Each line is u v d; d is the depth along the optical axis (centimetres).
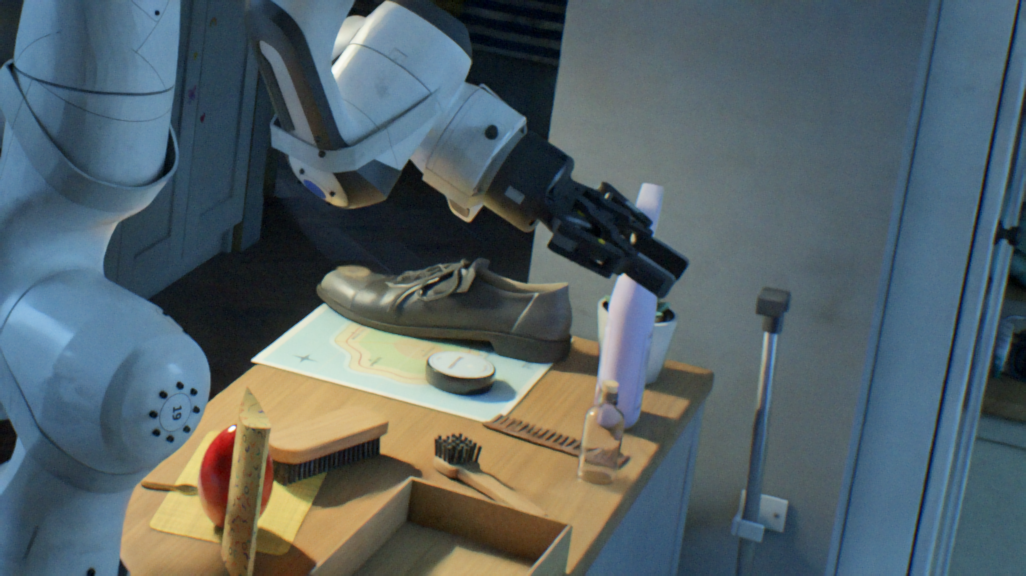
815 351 267.0
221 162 534.7
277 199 597.7
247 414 202.3
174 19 154.6
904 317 273.2
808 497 270.8
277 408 241.5
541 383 255.7
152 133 155.0
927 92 266.9
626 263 193.7
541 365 260.3
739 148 265.8
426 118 190.8
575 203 196.4
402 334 264.6
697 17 264.8
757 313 260.3
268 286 534.8
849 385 266.2
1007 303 399.8
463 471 228.3
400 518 216.1
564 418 246.8
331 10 175.8
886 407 276.2
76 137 152.7
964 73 264.8
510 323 260.7
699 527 277.0
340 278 270.3
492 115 197.6
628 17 268.0
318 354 256.6
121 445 152.1
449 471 228.7
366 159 187.5
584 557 215.8
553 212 195.0
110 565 163.4
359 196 189.5
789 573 273.6
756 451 266.4
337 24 177.4
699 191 268.8
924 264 271.0
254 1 176.9
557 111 273.8
